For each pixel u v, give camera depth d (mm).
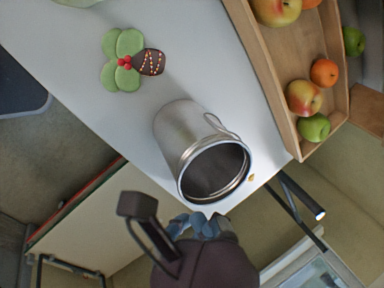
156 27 273
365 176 838
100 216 1155
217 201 282
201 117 283
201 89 348
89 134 1220
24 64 228
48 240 1099
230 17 302
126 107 315
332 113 489
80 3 184
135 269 1624
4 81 697
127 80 286
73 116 1129
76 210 1070
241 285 126
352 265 904
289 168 1499
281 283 1112
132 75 286
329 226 1107
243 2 239
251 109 409
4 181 1123
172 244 140
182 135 260
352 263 911
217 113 384
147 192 1194
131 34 257
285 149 518
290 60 363
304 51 364
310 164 1399
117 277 1654
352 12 381
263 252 1229
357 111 458
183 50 304
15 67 694
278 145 498
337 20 306
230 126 411
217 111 382
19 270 1030
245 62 352
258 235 1318
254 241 1306
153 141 363
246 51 342
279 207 1362
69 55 248
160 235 138
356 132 724
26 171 1160
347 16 382
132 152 358
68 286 1234
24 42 216
